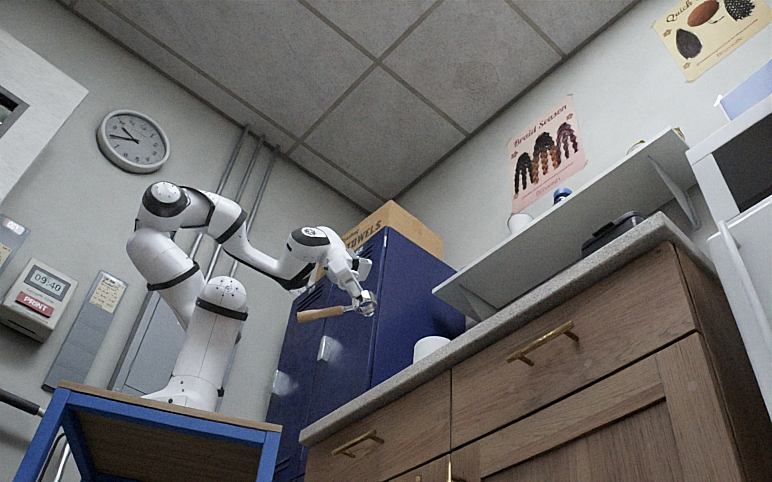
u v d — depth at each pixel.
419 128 3.017
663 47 2.256
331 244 1.729
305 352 2.144
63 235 2.017
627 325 0.930
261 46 2.707
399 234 2.234
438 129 3.021
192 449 1.142
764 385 0.717
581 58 2.666
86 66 2.466
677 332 0.854
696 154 1.113
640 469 0.788
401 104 2.926
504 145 2.759
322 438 1.416
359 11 2.599
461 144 3.077
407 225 2.443
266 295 2.572
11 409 1.613
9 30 2.253
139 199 2.340
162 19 2.599
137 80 2.648
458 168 2.973
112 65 2.580
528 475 0.922
